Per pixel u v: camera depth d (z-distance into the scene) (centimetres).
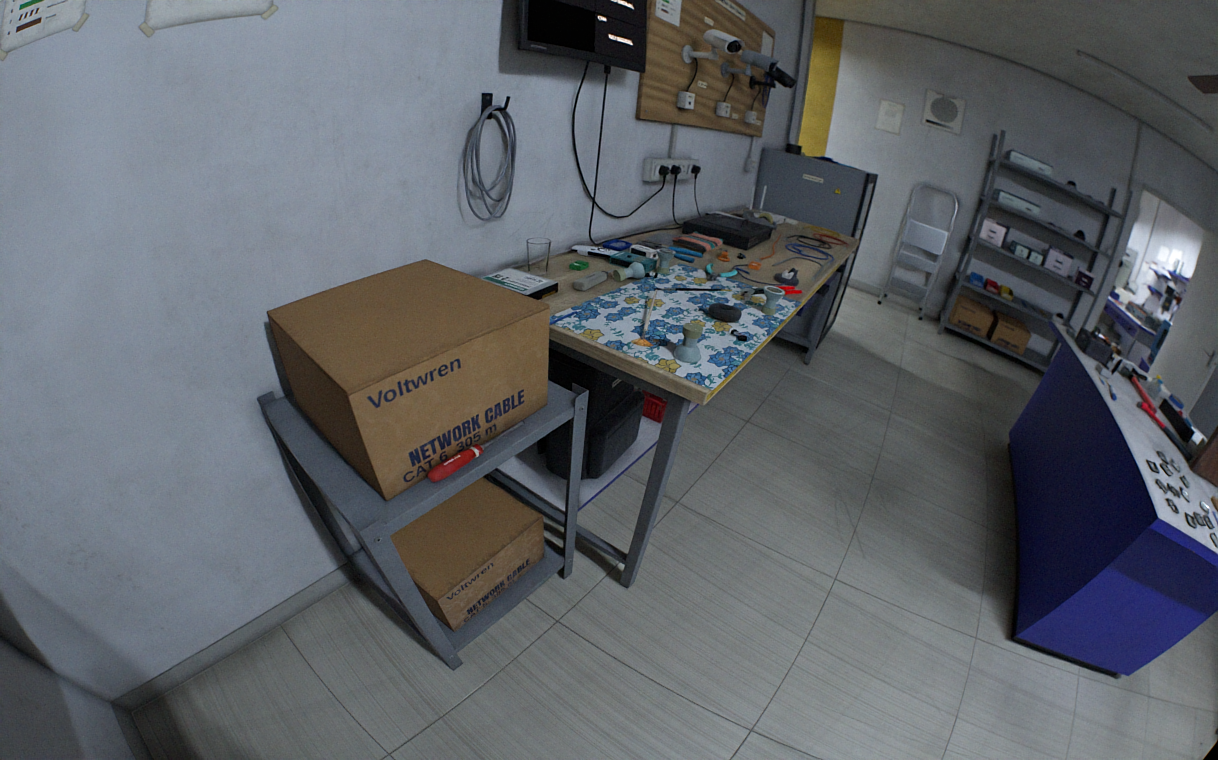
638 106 118.5
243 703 64.5
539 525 101.5
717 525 138.9
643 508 95.0
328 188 65.7
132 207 38.9
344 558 103.4
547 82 90.6
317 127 58.1
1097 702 46.0
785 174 206.6
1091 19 64.5
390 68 61.8
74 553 39.1
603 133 114.2
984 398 217.6
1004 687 69.8
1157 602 41.2
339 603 100.4
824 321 218.2
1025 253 227.9
